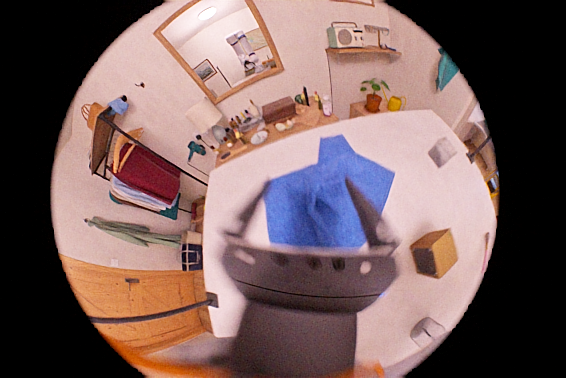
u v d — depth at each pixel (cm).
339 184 32.2
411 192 22.4
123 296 38.6
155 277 88.3
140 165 66.4
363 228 8.5
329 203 30.0
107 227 47.4
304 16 20.3
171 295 95.5
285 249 7.5
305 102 64.5
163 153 91.7
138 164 64.5
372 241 6.7
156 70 29.5
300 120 61.8
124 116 40.5
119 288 39.4
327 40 34.5
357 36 22.3
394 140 29.3
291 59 49.2
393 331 9.7
